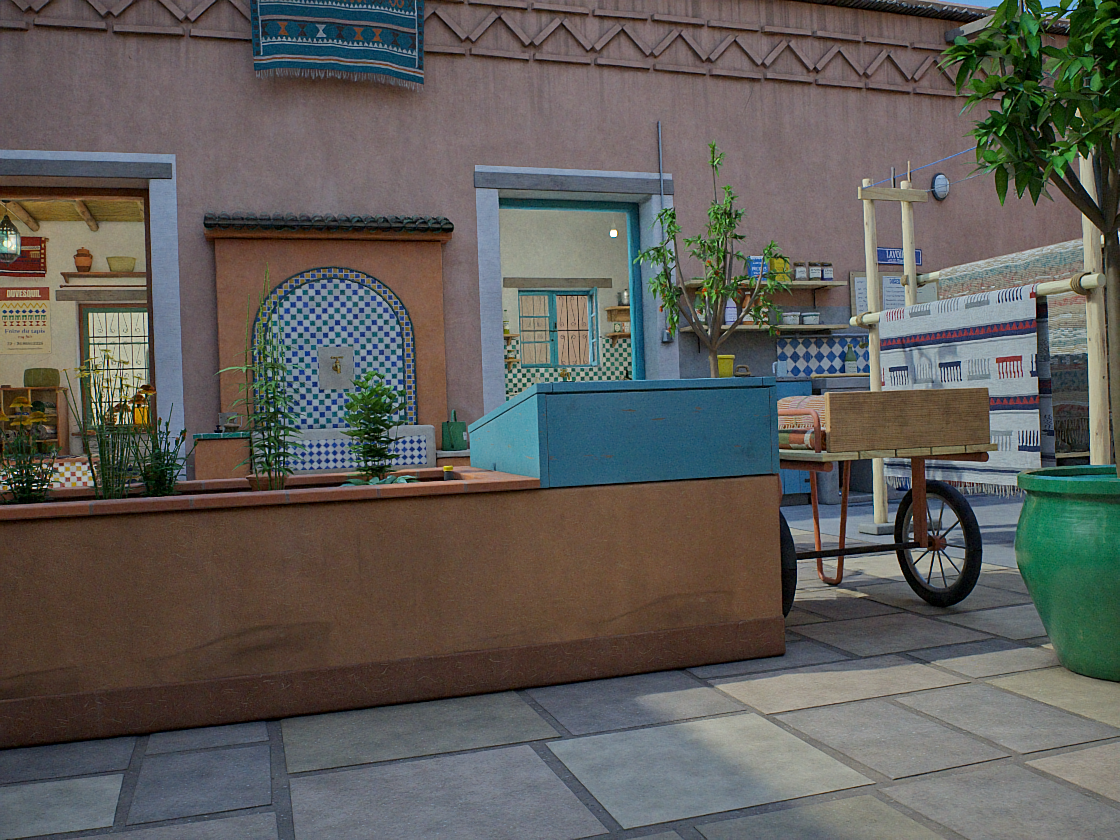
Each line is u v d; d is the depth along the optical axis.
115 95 5.593
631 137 6.588
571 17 6.461
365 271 5.902
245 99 5.820
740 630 2.518
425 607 2.270
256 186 5.837
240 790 1.744
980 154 2.288
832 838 1.462
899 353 4.574
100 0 5.567
